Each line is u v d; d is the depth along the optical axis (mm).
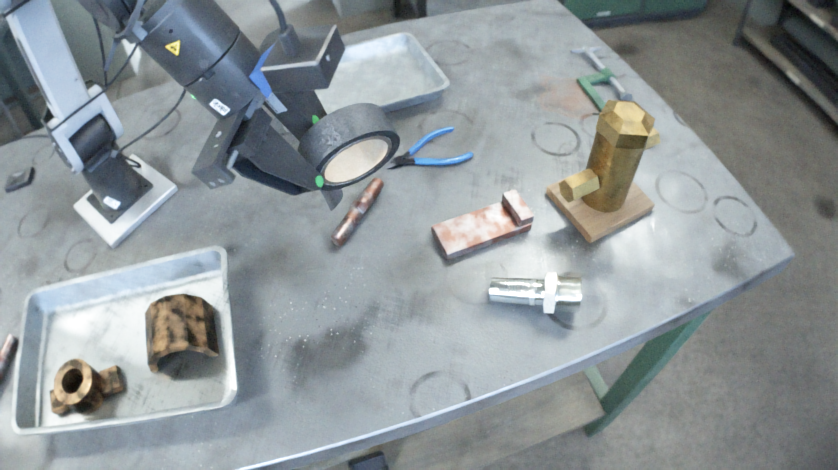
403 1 2816
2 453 466
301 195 716
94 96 575
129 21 271
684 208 679
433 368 552
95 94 584
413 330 582
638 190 683
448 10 2359
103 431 500
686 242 643
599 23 2646
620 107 571
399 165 740
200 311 570
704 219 666
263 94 370
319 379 547
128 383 538
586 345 560
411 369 552
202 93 328
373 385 542
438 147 766
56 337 574
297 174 384
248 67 332
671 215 672
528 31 971
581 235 657
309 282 626
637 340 581
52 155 808
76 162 588
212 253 614
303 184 388
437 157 753
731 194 693
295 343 575
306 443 501
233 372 511
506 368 549
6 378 533
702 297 589
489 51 926
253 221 690
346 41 964
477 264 635
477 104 827
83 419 505
